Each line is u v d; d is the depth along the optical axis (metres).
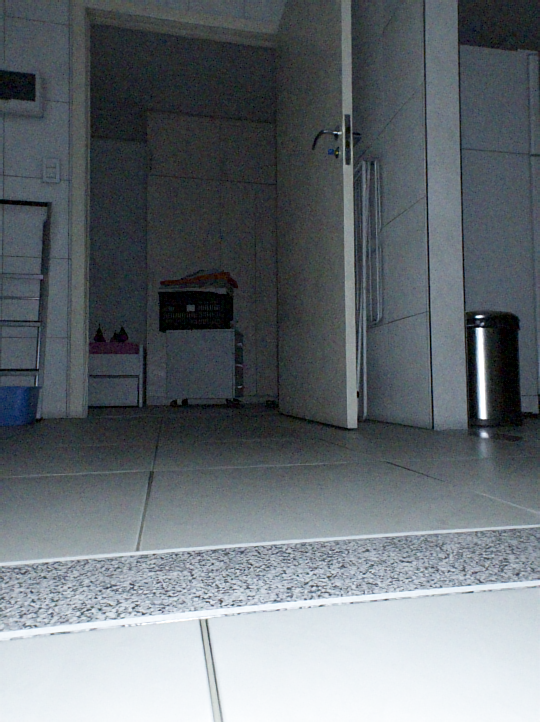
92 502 0.647
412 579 0.381
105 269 4.776
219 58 3.701
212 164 4.457
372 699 0.238
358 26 2.333
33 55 2.536
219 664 0.268
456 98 1.754
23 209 2.483
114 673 0.261
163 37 3.484
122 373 3.809
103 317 4.746
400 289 1.892
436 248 1.706
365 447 1.197
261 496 0.671
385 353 2.018
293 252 2.372
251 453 1.105
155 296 4.290
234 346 3.799
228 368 3.794
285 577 0.386
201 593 0.358
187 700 0.238
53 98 2.542
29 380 2.441
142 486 0.747
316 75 2.018
